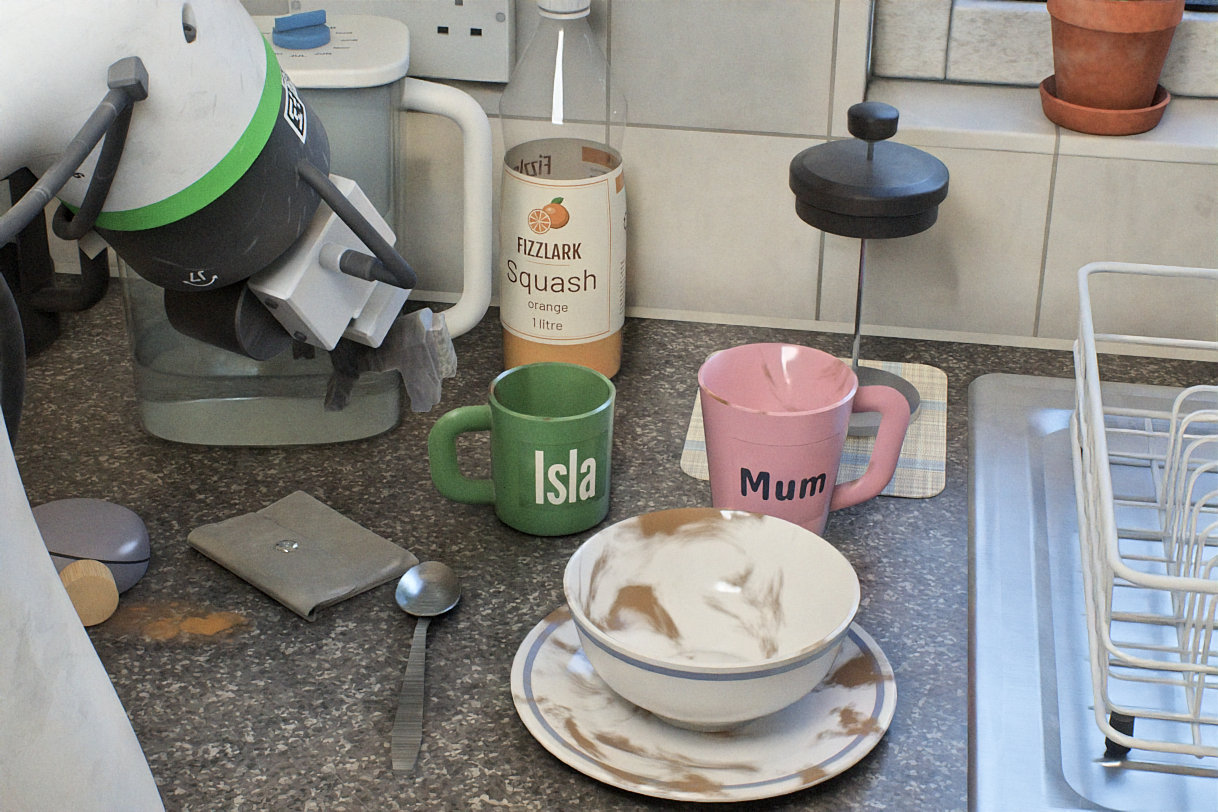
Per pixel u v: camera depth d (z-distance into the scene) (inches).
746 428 46.39
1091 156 55.70
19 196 54.82
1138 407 54.95
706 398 46.99
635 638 43.88
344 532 48.41
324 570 46.92
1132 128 55.49
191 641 45.07
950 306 58.19
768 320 59.11
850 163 51.59
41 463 51.73
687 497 50.73
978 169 56.34
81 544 46.06
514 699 42.31
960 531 49.52
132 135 30.88
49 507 47.45
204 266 33.83
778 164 57.11
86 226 32.20
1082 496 49.25
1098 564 42.99
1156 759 42.18
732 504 47.79
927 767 41.59
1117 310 57.53
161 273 34.16
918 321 58.53
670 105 56.82
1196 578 39.06
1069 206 56.42
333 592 46.24
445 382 55.85
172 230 32.93
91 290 55.15
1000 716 42.92
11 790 18.71
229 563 47.26
